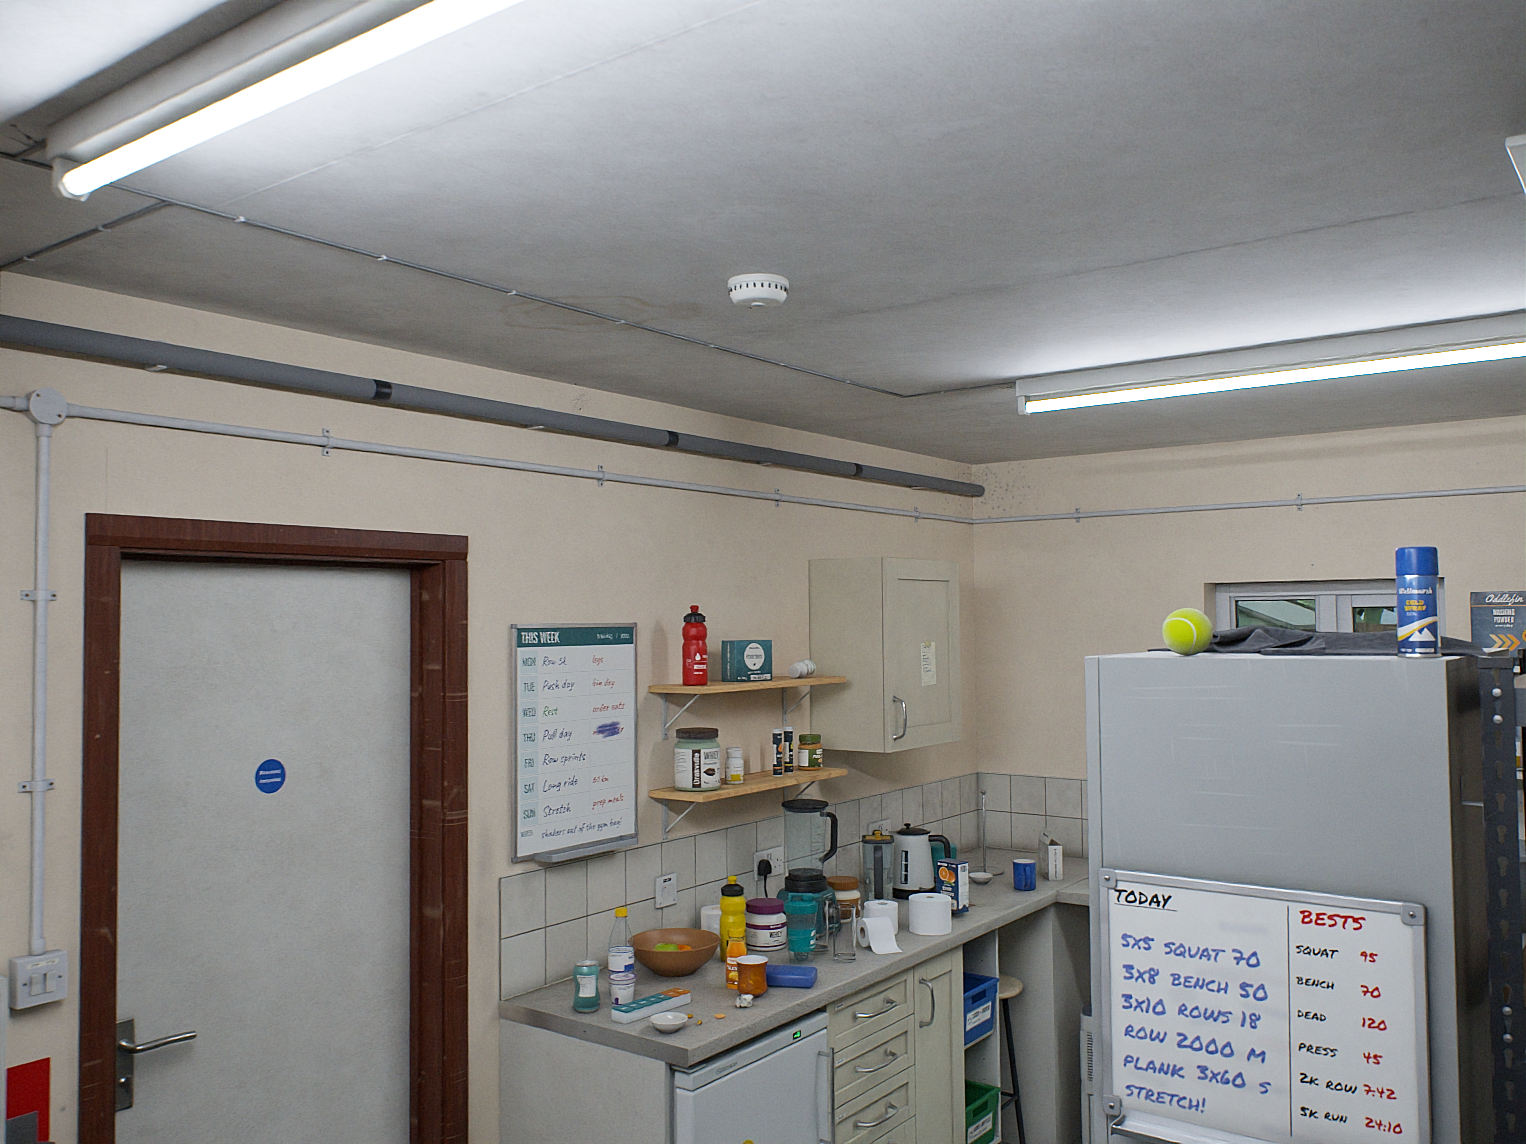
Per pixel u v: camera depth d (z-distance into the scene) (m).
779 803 4.126
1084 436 4.495
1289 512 4.528
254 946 2.745
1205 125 1.657
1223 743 1.646
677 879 3.696
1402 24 1.379
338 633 2.938
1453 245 2.207
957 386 3.504
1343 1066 1.540
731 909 3.482
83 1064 2.333
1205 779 1.659
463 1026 3.040
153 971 2.566
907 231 2.098
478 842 3.116
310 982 2.851
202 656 2.670
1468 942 1.562
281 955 2.796
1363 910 1.531
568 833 3.347
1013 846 5.128
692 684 3.591
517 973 3.193
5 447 2.274
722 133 1.669
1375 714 1.538
